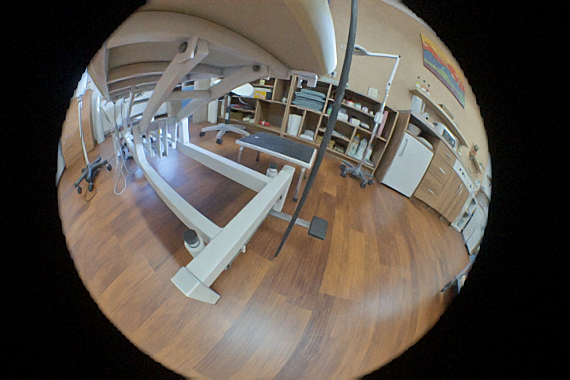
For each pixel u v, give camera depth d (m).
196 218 0.238
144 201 0.442
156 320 0.104
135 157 0.374
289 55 0.219
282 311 0.256
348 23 0.673
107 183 0.394
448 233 0.512
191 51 0.089
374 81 1.004
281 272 0.370
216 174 0.751
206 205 0.544
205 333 0.145
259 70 0.235
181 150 0.550
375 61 0.851
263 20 0.088
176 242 0.361
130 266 0.196
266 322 0.220
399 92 0.889
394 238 0.530
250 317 0.227
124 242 0.246
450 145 0.453
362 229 0.580
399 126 0.892
